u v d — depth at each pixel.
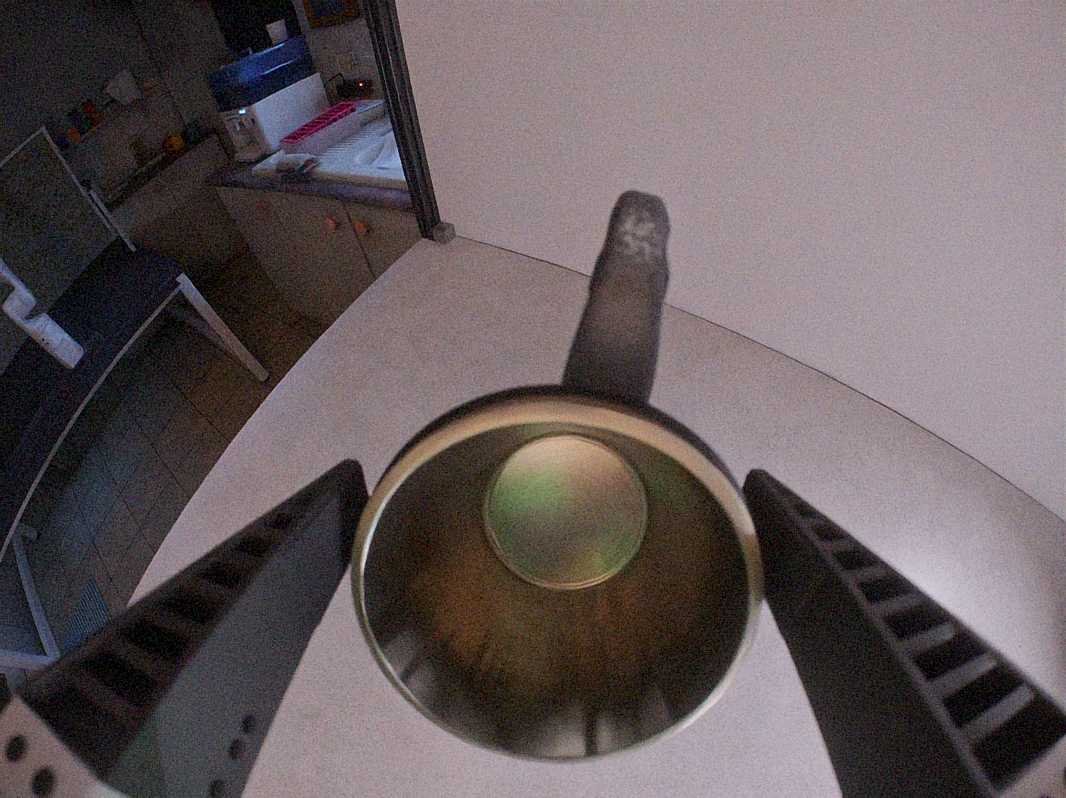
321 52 1.030
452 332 0.522
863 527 0.355
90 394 0.824
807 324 0.430
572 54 0.313
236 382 1.644
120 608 1.025
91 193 0.835
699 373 0.475
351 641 0.323
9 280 0.469
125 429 1.521
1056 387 0.221
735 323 0.498
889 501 0.367
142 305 0.926
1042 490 0.303
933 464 0.384
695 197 0.388
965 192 0.198
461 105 0.422
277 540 0.061
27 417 0.705
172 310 1.671
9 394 0.780
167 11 0.895
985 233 0.206
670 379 0.471
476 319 0.533
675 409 0.449
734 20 0.216
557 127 0.397
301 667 0.305
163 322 1.925
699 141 0.333
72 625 0.920
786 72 0.230
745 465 0.408
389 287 0.579
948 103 0.156
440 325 0.530
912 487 0.372
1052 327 0.195
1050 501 0.297
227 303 1.977
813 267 0.369
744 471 0.404
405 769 0.257
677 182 0.385
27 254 0.853
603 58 0.304
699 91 0.289
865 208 0.282
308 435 0.446
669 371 0.478
